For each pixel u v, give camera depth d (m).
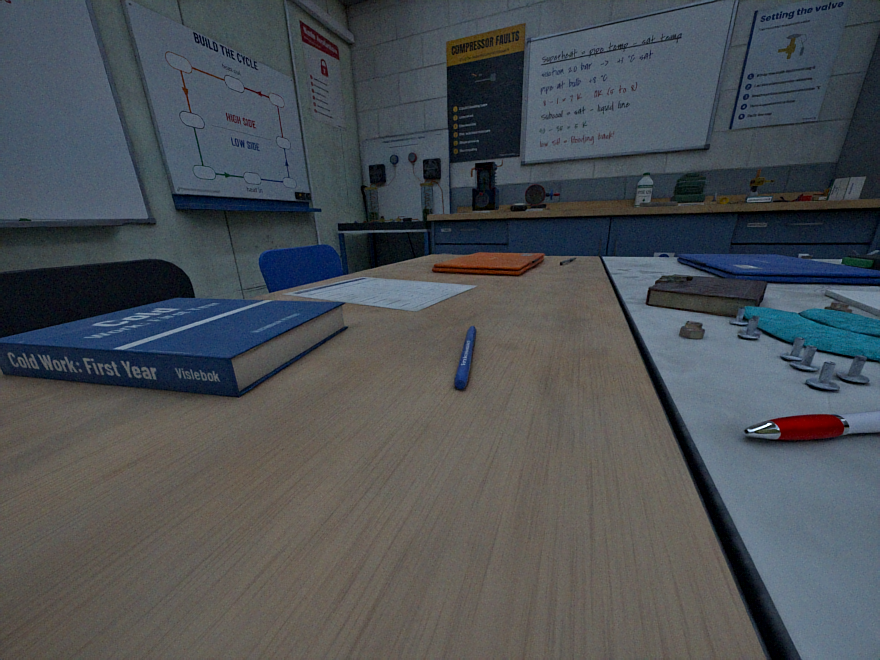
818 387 0.230
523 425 0.200
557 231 2.067
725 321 0.385
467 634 0.100
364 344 0.342
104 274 0.709
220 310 0.364
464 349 0.297
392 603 0.108
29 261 1.284
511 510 0.142
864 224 1.586
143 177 1.588
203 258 1.877
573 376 0.261
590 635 0.099
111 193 1.475
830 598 0.107
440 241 2.410
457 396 0.236
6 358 0.282
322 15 2.434
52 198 1.313
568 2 2.193
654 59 2.110
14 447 0.192
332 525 0.137
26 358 0.277
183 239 1.774
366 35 2.728
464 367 0.260
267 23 2.096
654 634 0.099
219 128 1.860
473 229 2.257
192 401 0.238
